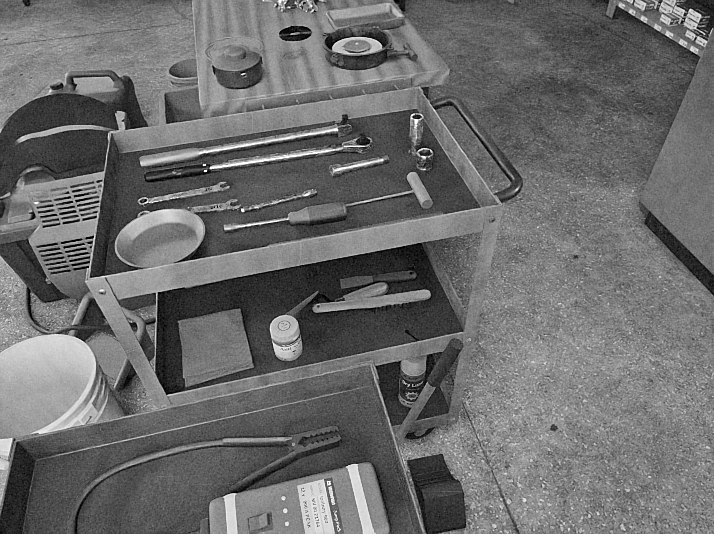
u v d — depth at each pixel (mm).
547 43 3367
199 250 938
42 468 673
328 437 688
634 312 1842
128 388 1698
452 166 1088
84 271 1761
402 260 1392
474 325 1145
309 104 1187
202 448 685
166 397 1072
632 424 1554
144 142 1160
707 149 1765
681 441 1513
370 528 567
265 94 1243
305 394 720
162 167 1121
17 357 1380
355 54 1279
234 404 698
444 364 1030
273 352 1201
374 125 1209
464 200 1010
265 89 1260
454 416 1415
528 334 1792
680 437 1521
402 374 1391
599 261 2018
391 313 1269
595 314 1842
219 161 1129
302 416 711
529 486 1439
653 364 1693
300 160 1121
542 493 1425
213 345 1214
